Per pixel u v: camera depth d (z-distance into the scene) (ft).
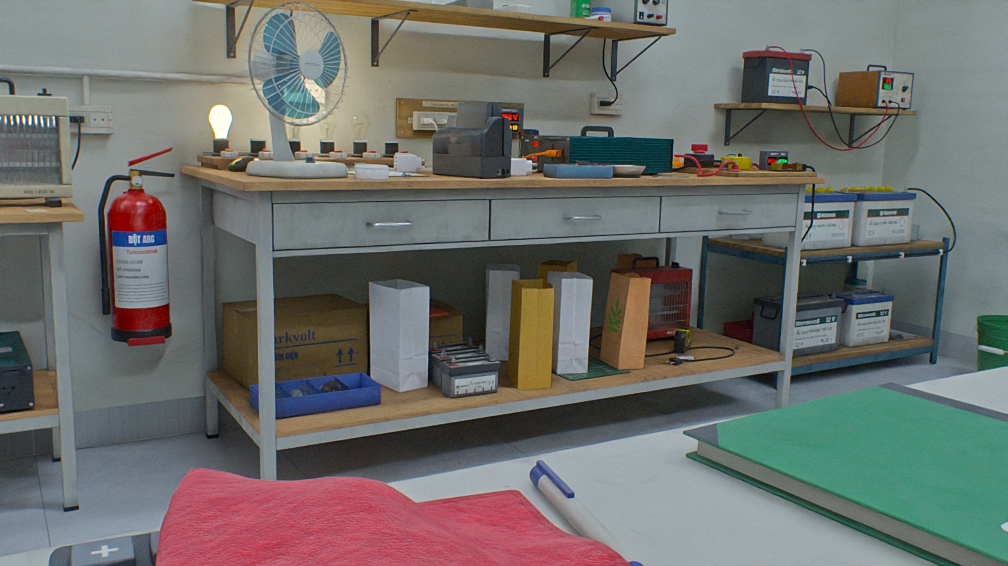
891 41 12.810
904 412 1.555
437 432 8.833
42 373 7.601
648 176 8.440
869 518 1.185
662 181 8.119
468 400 7.709
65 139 6.761
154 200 7.706
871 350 11.325
